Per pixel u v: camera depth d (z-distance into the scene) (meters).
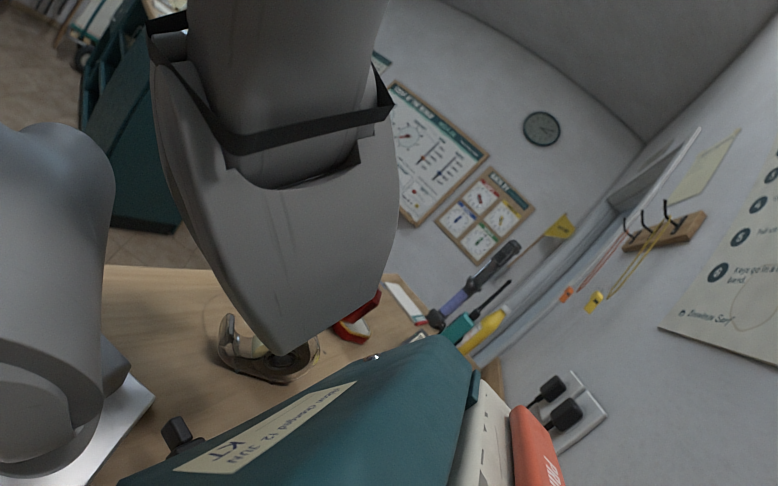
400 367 0.133
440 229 2.401
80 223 0.069
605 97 1.938
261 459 0.063
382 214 0.126
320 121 0.084
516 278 2.169
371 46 0.086
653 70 1.315
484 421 0.134
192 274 0.293
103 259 0.086
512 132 2.282
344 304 0.134
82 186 0.077
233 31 0.060
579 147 2.089
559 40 1.863
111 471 0.102
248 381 0.251
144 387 0.153
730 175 0.373
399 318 0.711
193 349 0.227
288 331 0.112
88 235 0.073
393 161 0.125
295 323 0.113
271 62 0.067
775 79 0.309
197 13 0.058
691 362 0.215
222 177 0.077
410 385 0.112
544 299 1.781
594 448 0.246
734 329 0.178
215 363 0.236
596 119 2.052
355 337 0.454
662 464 0.152
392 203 0.129
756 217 0.232
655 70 1.300
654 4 0.952
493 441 0.122
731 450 0.101
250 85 0.068
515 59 2.321
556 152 2.151
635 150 1.923
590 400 0.322
